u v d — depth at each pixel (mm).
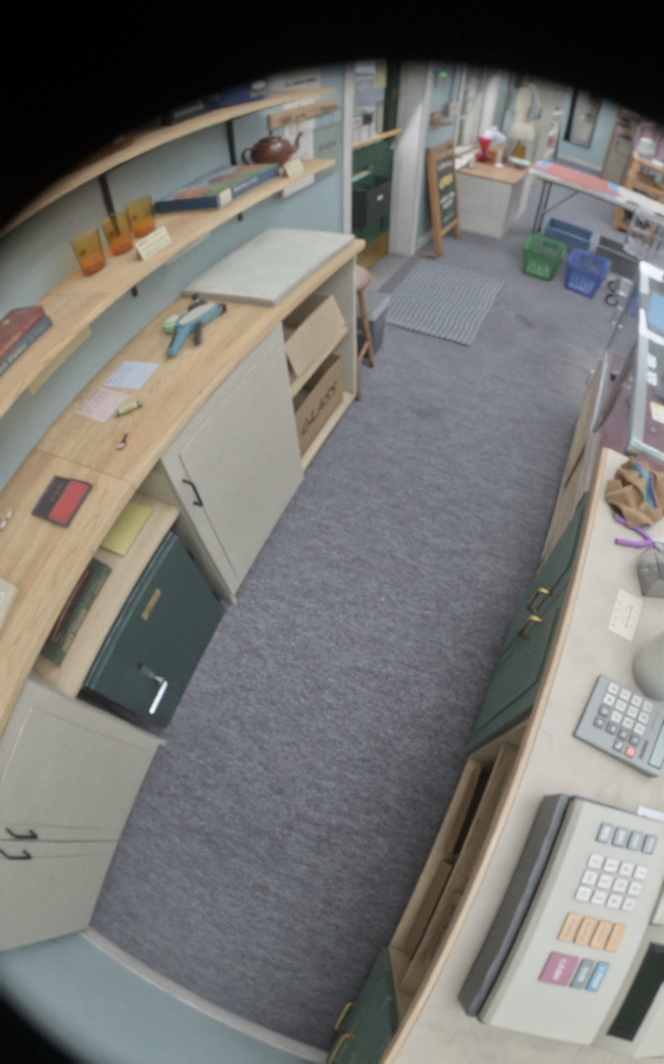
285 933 1367
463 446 2135
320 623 1786
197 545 1394
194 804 1512
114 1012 858
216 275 1206
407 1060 536
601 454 994
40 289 717
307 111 1049
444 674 1741
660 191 2929
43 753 884
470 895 657
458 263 2841
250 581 1833
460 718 1685
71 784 1022
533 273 2806
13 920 784
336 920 1399
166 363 1071
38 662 1021
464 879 1020
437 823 1545
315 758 1606
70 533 870
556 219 3044
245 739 1613
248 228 1302
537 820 682
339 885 1447
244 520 1550
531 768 736
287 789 1560
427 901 1285
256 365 1199
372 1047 701
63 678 1013
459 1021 570
